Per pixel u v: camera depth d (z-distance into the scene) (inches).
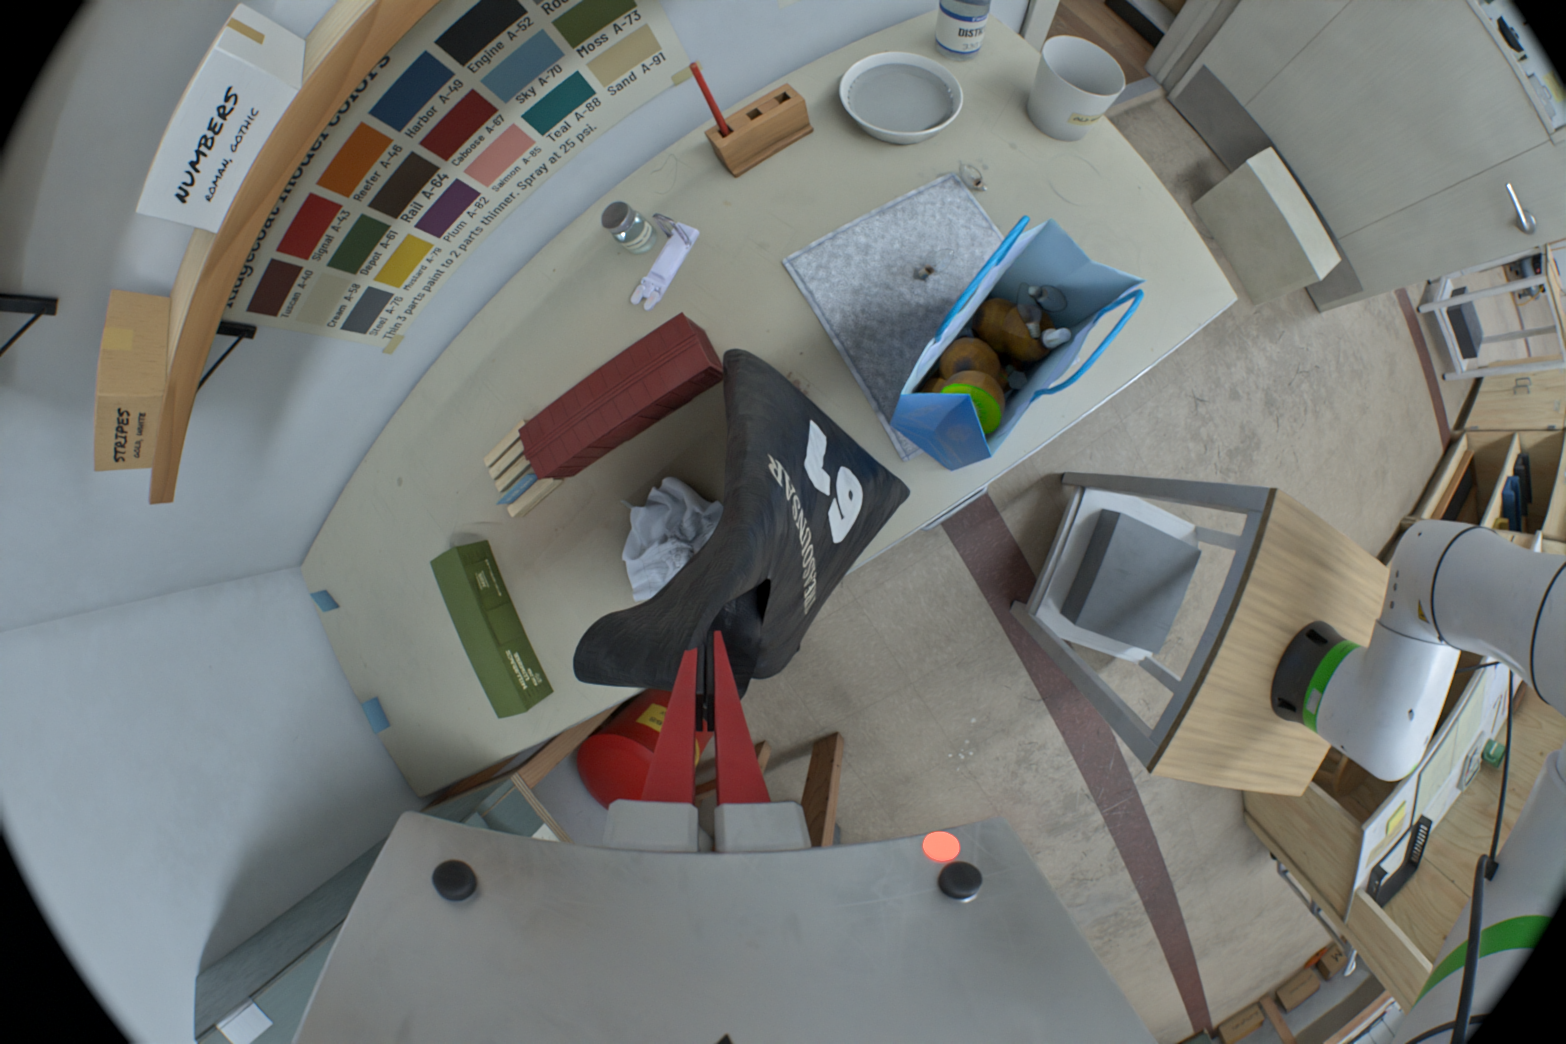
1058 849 49.26
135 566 10.24
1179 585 36.52
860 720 51.92
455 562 21.03
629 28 12.82
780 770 53.82
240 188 4.47
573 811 41.83
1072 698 48.13
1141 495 30.88
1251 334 41.52
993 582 48.81
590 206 22.04
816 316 20.28
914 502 20.22
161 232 4.62
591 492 22.37
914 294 19.44
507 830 20.31
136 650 9.82
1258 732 16.90
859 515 16.18
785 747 53.48
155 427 6.21
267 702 19.59
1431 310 29.27
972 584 49.16
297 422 18.03
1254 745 16.95
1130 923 47.84
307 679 24.21
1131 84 40.63
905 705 51.05
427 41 8.17
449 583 21.13
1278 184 28.27
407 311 19.02
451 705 25.27
